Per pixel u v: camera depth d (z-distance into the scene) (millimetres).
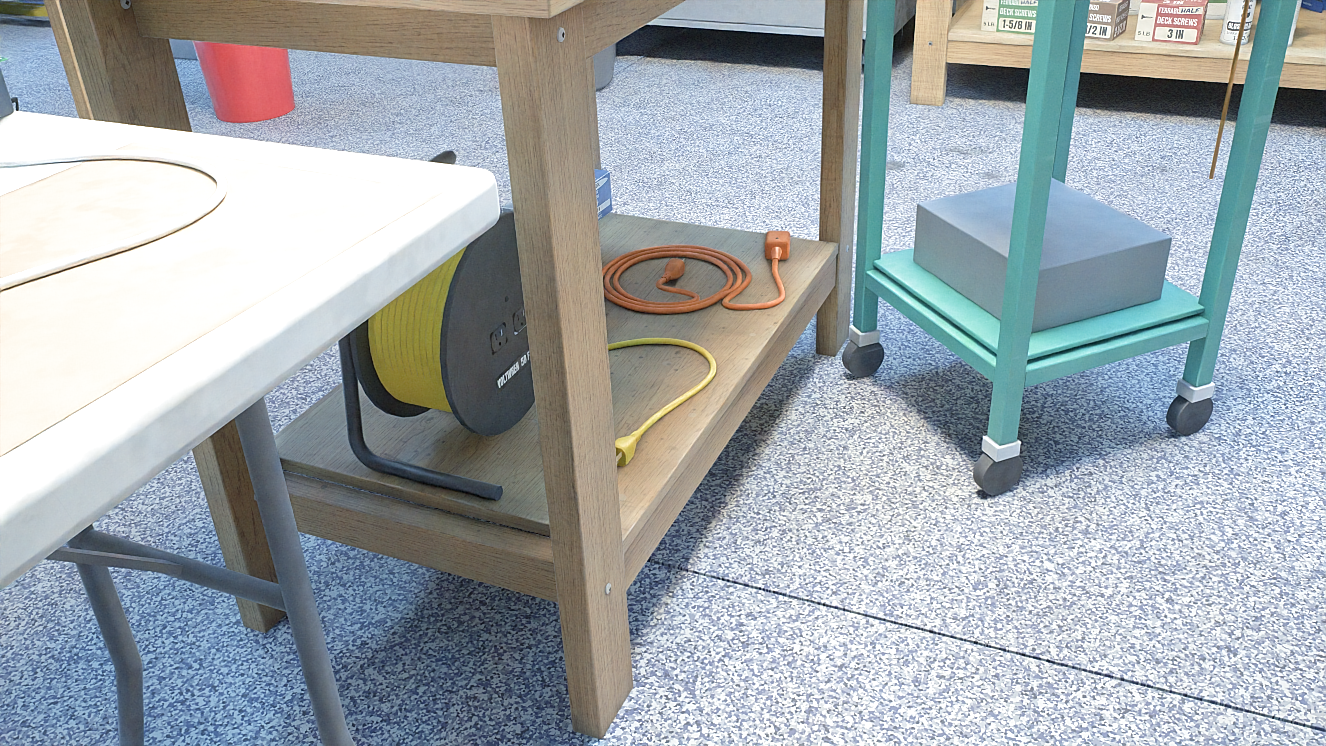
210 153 897
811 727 1343
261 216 782
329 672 1022
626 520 1330
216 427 629
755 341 1676
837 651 1445
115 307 671
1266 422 1836
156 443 590
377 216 772
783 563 1593
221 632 1521
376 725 1373
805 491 1731
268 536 939
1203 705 1346
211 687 1437
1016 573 1555
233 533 1434
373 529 1402
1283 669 1389
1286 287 2222
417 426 1519
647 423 1472
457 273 1282
